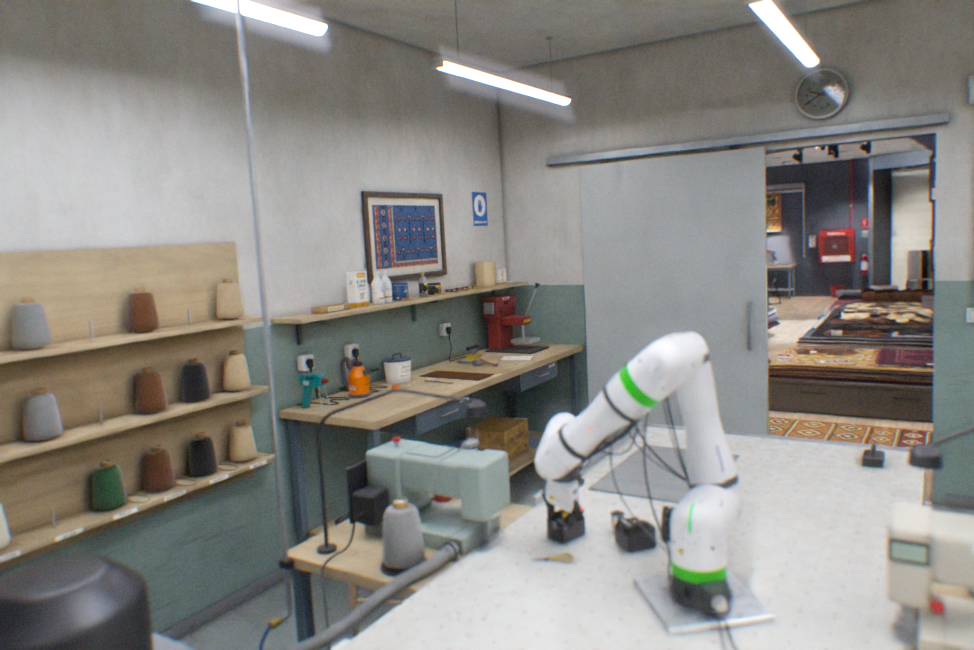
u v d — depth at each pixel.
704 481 1.918
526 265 5.660
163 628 3.238
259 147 3.664
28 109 2.737
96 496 2.863
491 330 5.341
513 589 1.946
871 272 15.353
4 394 2.661
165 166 3.222
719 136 4.785
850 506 2.386
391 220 4.531
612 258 5.220
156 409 3.027
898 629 1.661
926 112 4.167
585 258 5.331
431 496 2.683
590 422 1.892
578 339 5.498
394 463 2.302
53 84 2.813
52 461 2.808
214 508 3.459
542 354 5.099
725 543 1.777
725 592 1.722
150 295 3.012
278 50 3.762
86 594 1.411
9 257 2.671
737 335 4.819
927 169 14.652
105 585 1.450
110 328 2.998
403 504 2.084
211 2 2.515
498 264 5.652
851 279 16.058
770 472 2.749
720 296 4.848
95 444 2.950
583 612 1.810
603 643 1.670
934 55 4.116
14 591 1.401
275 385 3.769
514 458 4.974
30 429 2.638
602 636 1.699
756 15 4.433
